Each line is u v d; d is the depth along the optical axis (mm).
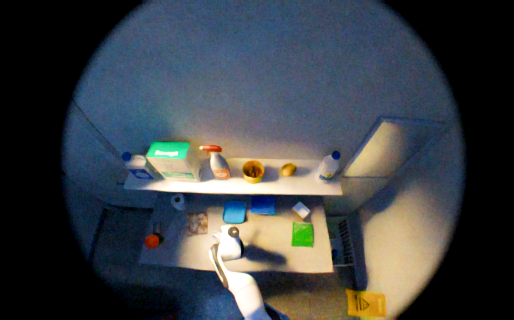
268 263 1204
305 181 1043
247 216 1385
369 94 714
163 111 813
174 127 905
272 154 1091
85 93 695
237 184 1027
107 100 743
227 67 637
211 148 818
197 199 1455
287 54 593
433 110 752
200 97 750
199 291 1804
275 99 755
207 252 1235
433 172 974
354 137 945
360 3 440
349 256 2000
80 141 996
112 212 2252
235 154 1098
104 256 1926
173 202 1337
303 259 1219
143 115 831
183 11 473
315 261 1211
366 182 1388
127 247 2016
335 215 2128
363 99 737
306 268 1186
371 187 1465
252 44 567
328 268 1184
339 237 2126
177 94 735
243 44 567
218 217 1377
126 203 1973
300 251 1248
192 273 1903
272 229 1333
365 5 442
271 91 722
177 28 516
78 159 1179
